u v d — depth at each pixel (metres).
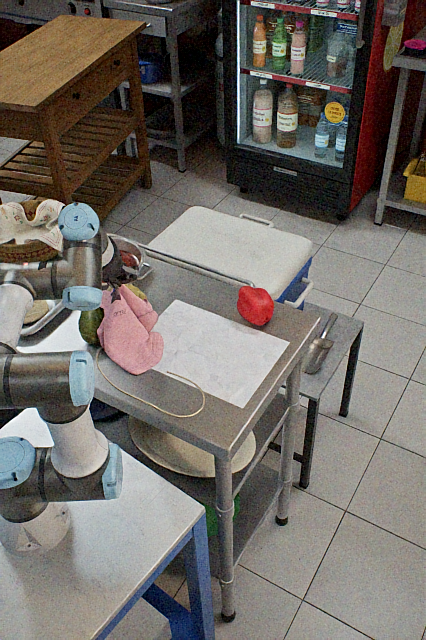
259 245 1.812
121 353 1.295
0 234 1.596
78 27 2.963
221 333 1.358
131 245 1.558
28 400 0.813
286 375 1.295
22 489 0.972
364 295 2.761
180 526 1.105
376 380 2.385
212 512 1.715
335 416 2.261
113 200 3.119
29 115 2.455
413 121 3.325
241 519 1.704
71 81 2.488
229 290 1.468
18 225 1.665
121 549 1.076
